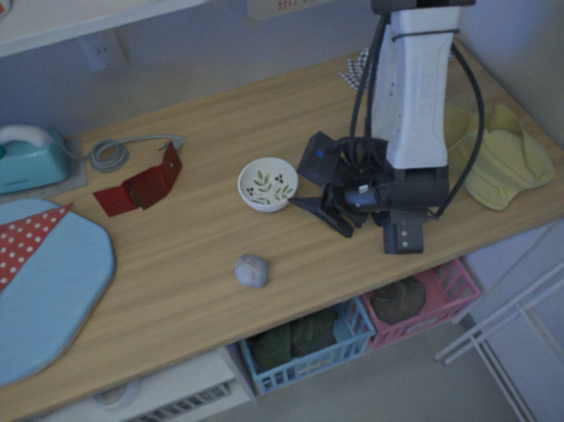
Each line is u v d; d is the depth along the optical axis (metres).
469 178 0.784
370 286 0.722
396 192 0.542
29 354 0.662
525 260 1.088
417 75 0.490
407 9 0.461
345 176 0.667
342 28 0.968
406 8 0.460
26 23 0.542
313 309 0.715
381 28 0.523
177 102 0.974
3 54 0.535
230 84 0.985
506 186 0.767
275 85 0.987
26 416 0.649
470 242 0.749
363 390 1.418
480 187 0.775
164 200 0.836
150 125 0.944
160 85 0.922
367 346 1.375
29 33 0.531
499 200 0.771
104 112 0.928
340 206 0.674
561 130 0.855
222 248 0.772
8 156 0.810
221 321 0.701
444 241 0.753
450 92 0.942
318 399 1.412
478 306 1.383
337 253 0.753
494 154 0.745
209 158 0.885
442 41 0.475
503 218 0.770
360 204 0.668
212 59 0.915
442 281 1.407
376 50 0.552
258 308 0.709
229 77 0.968
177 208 0.824
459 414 1.364
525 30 0.860
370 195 0.648
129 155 0.902
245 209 0.813
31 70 0.798
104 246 0.755
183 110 0.963
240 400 1.313
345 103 0.944
